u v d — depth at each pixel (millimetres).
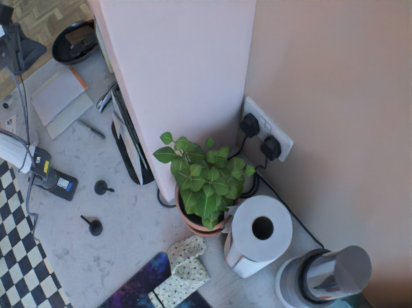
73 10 2581
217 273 696
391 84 305
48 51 2315
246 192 784
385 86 316
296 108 515
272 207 507
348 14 305
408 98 290
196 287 668
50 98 920
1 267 1457
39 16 2596
